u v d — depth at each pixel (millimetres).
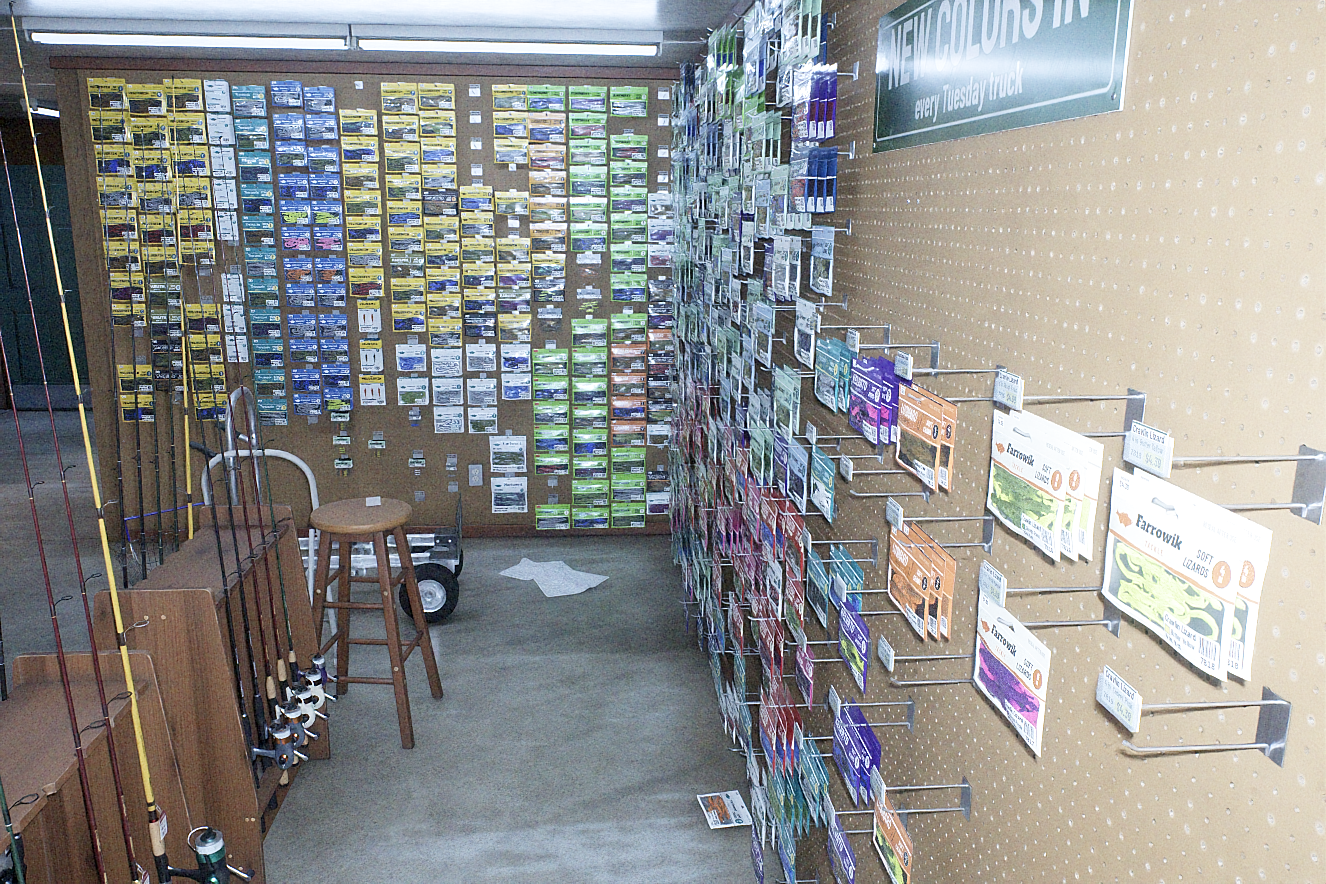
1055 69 1185
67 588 4771
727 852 2858
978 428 1433
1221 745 827
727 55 3090
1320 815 777
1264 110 832
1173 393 963
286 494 5427
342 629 3651
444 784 3182
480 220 5132
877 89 1882
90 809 1850
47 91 6441
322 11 3695
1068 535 973
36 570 5001
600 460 5452
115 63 4899
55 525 5700
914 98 1678
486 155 5131
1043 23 1214
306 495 5436
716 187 3468
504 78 5058
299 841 2891
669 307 5295
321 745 3306
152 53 4767
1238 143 865
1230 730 884
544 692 3789
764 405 2770
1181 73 949
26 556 5197
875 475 1932
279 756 2682
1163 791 986
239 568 2693
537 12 3680
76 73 4922
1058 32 1176
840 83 2160
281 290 5195
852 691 2111
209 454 4161
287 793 3126
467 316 5215
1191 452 936
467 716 3606
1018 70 1283
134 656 2094
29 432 7994
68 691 1800
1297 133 795
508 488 5439
